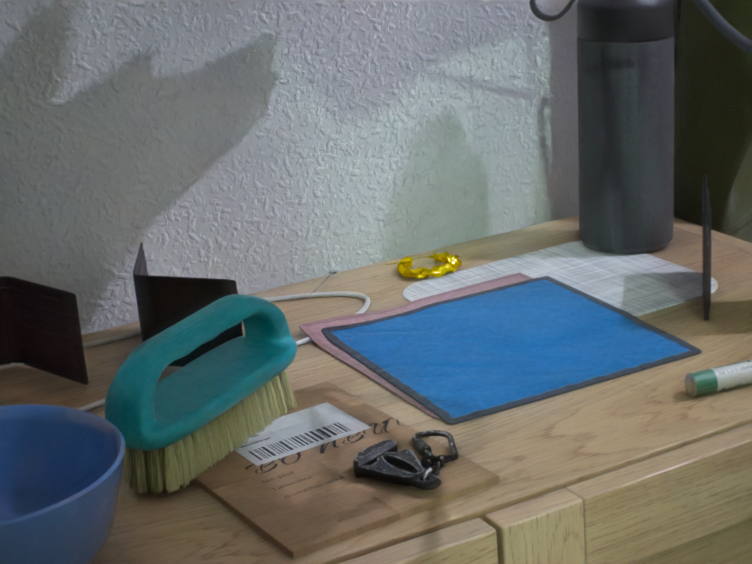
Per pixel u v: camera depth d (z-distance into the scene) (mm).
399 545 738
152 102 1061
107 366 1002
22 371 1005
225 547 748
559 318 1007
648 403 872
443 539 740
